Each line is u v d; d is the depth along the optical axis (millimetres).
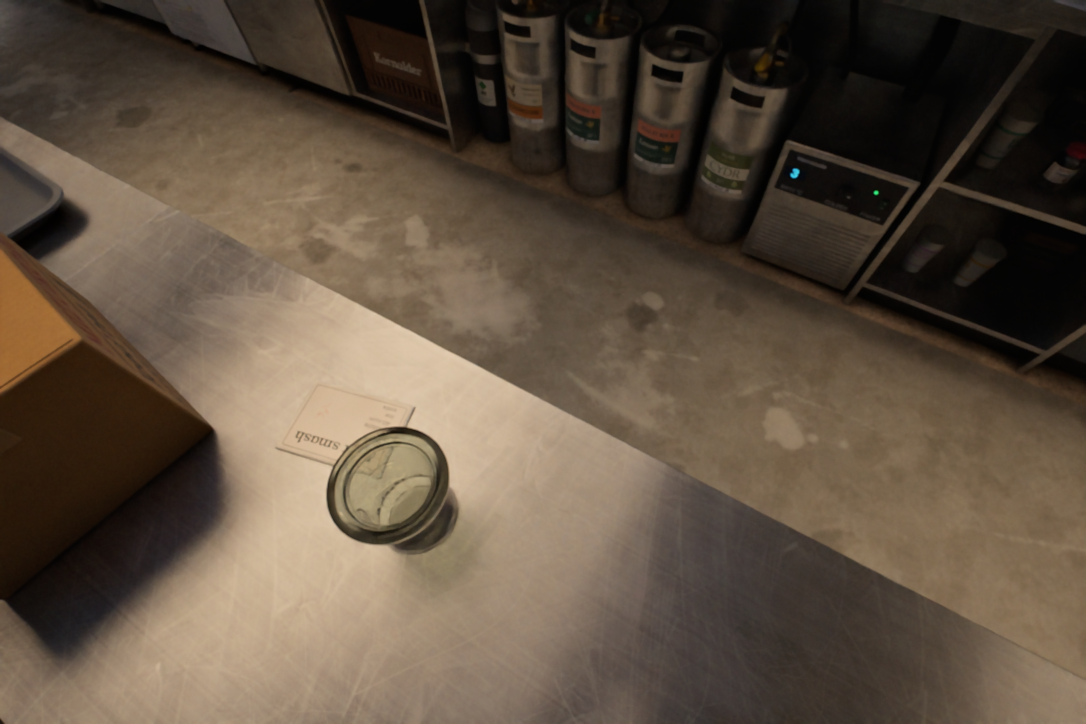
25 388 321
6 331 335
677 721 345
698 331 1606
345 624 378
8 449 331
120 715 348
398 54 1895
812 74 1709
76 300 468
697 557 401
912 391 1489
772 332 1603
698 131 1613
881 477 1354
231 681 359
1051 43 1348
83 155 2091
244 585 392
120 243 584
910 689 353
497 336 1601
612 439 454
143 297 542
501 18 1565
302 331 518
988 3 940
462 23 1789
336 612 382
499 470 440
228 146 2113
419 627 376
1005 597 1197
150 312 532
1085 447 1393
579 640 371
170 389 460
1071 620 1168
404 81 1982
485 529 414
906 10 1458
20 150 678
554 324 1624
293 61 2135
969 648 366
